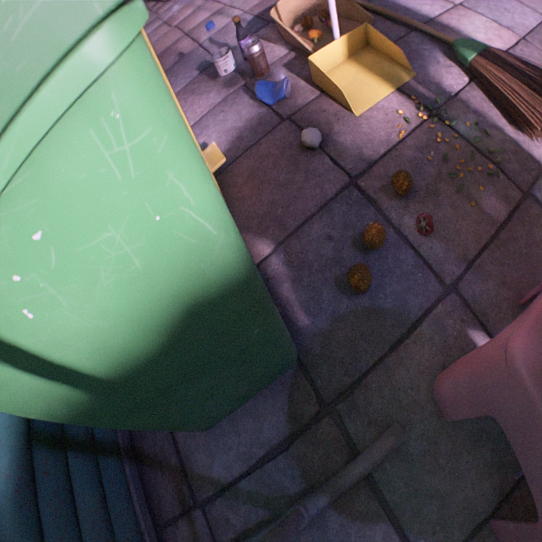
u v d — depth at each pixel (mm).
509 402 223
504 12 720
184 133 152
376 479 398
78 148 112
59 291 153
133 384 270
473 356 307
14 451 298
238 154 810
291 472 446
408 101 682
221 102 963
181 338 261
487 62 610
